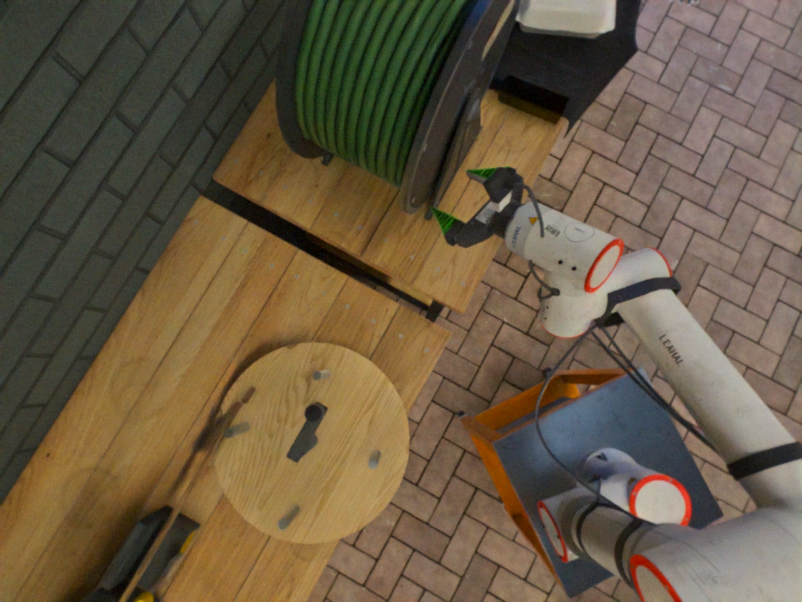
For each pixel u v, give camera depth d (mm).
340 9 609
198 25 769
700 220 1833
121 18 638
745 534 462
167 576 824
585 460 1028
